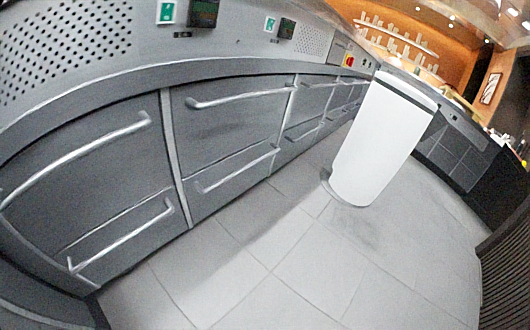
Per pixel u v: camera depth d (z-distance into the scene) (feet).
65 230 0.476
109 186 0.677
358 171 2.308
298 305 1.448
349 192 2.537
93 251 0.687
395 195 3.114
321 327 1.271
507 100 2.150
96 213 0.651
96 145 0.450
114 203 0.742
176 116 0.833
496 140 2.557
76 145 0.442
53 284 0.365
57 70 0.240
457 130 3.351
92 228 0.648
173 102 0.771
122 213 0.821
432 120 1.680
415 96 1.435
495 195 2.643
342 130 4.823
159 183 0.974
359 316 1.365
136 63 0.519
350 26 1.538
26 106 0.168
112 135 0.498
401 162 2.030
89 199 0.588
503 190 2.342
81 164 0.494
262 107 1.377
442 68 7.885
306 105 1.972
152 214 1.043
